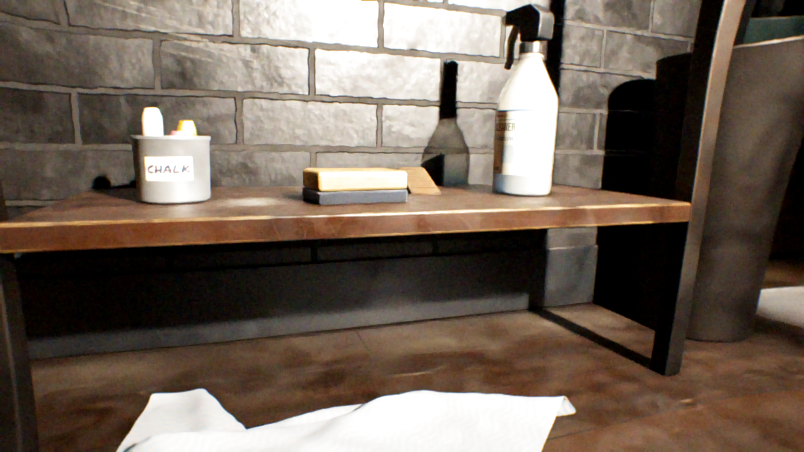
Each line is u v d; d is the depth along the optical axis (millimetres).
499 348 747
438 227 499
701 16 584
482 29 786
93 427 515
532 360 708
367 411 534
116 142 650
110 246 404
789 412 583
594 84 876
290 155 728
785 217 1345
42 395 577
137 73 641
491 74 807
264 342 752
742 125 700
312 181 530
